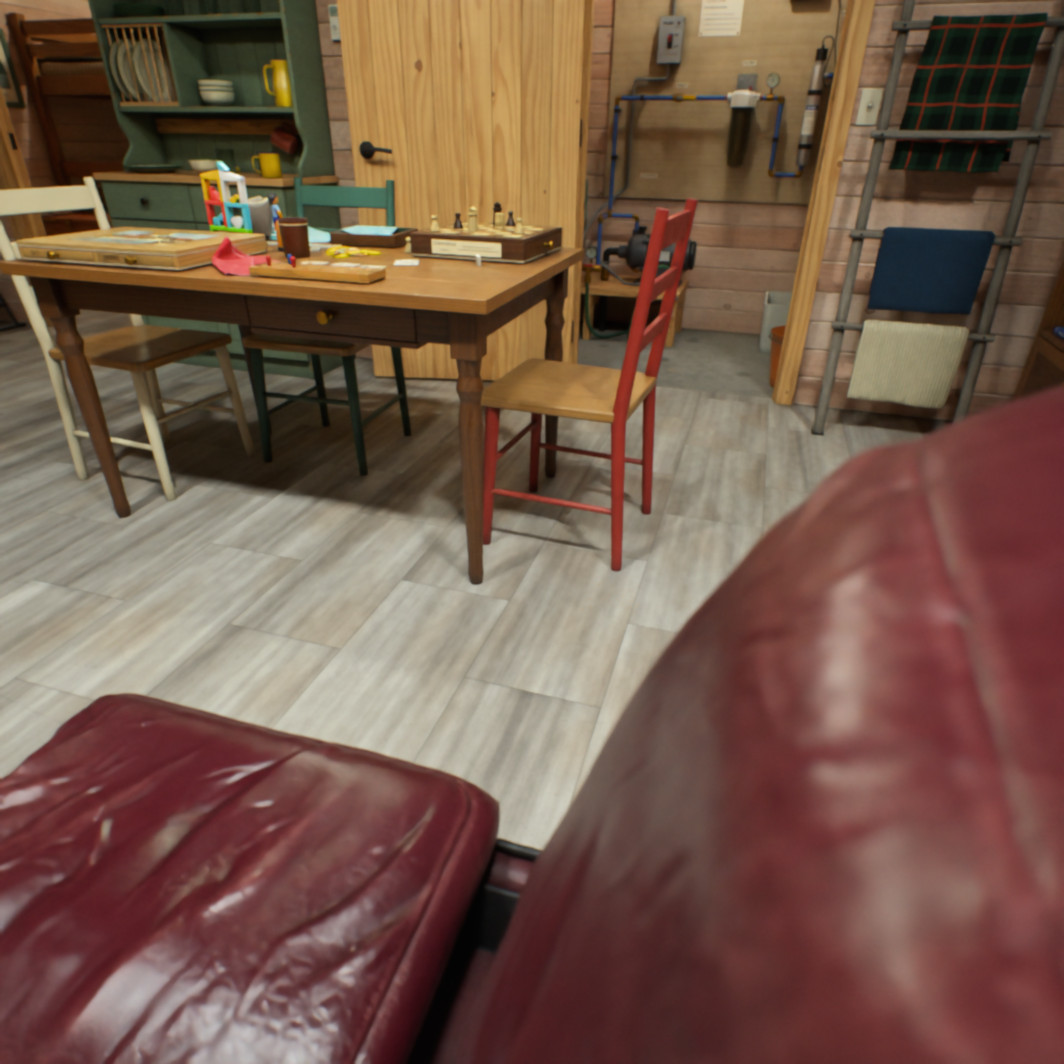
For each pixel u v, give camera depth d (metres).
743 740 0.198
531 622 1.685
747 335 4.270
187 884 0.505
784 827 0.161
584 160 2.955
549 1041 0.230
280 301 1.604
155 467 2.441
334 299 1.496
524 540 2.031
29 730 1.356
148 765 0.612
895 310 2.620
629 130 3.953
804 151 3.658
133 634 1.622
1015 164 2.511
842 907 0.135
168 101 3.216
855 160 2.644
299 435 2.724
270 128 3.224
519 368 2.009
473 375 1.539
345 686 1.478
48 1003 0.438
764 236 4.018
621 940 0.222
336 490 2.302
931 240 2.477
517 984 0.303
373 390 3.226
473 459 1.634
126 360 2.022
